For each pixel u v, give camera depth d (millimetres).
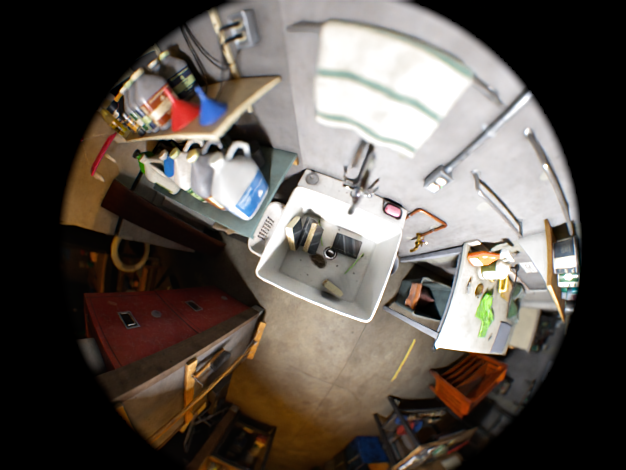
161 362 285
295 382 1309
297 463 937
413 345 1368
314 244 914
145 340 315
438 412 863
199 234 1179
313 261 978
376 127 282
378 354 1364
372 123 278
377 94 205
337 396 1272
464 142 246
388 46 96
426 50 75
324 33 99
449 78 100
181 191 628
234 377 1295
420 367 1310
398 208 677
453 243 751
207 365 525
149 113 154
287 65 232
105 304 233
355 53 132
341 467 704
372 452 775
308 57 201
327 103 265
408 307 1160
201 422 719
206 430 691
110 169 295
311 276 964
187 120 227
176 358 358
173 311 629
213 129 224
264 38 142
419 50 81
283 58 209
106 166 257
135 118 155
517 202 242
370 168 350
